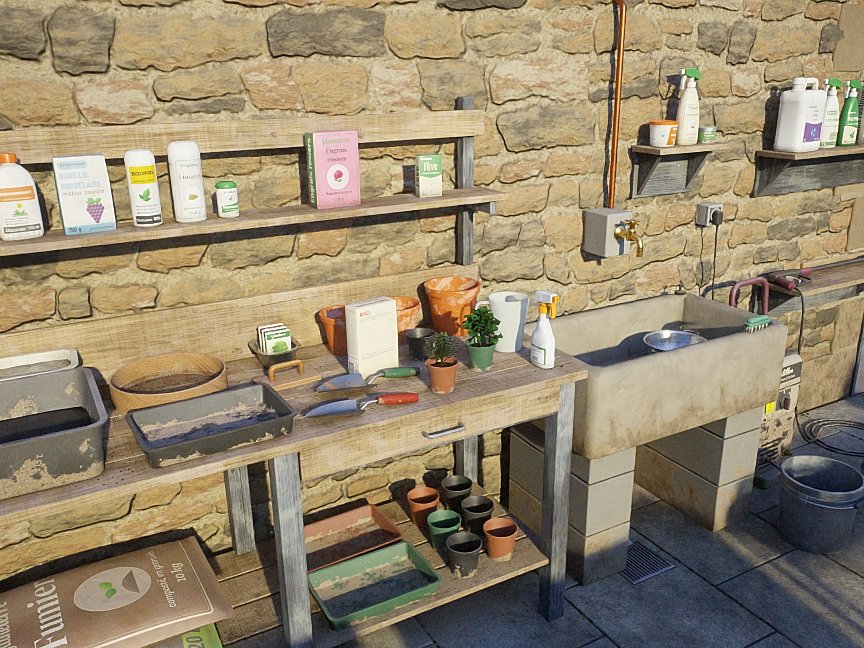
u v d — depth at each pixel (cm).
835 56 329.2
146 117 203.7
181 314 217.9
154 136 197.6
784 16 309.0
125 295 212.8
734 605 254.4
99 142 191.7
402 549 240.4
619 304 298.7
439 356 204.0
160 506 236.3
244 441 177.2
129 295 213.3
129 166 189.6
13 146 182.8
